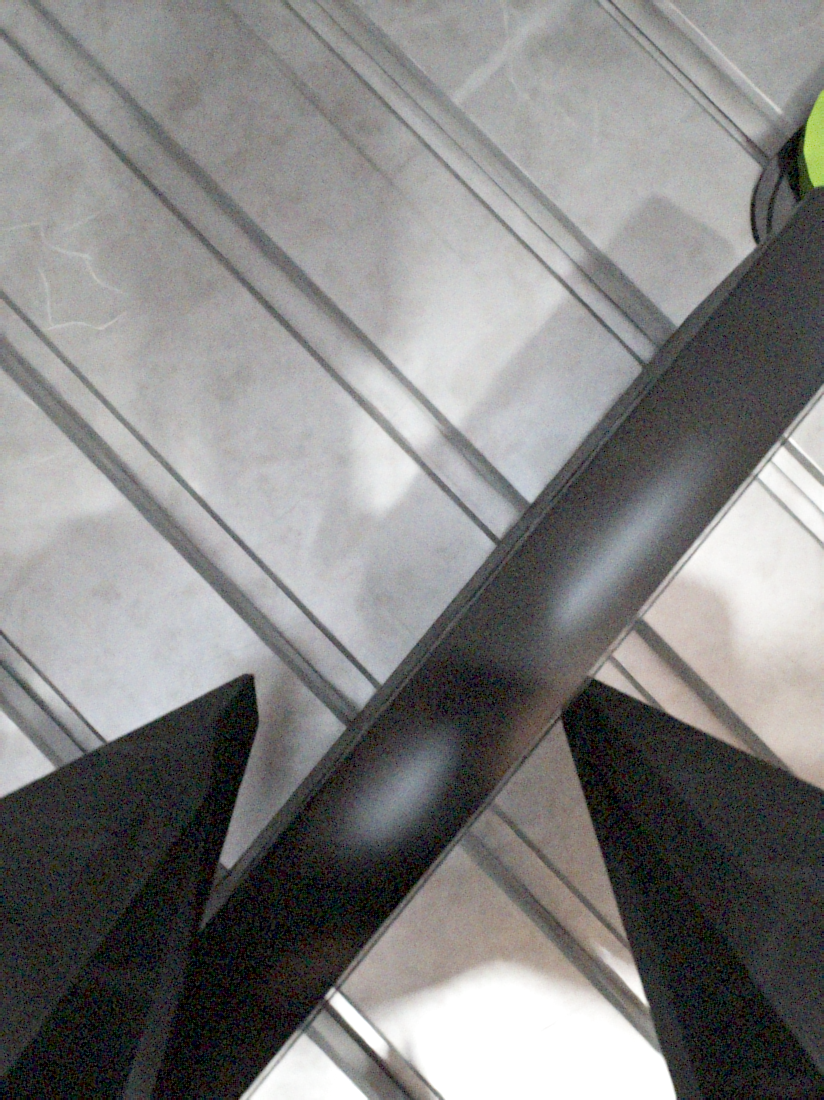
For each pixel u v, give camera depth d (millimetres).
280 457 170
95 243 172
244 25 174
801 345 110
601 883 166
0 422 170
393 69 181
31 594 169
